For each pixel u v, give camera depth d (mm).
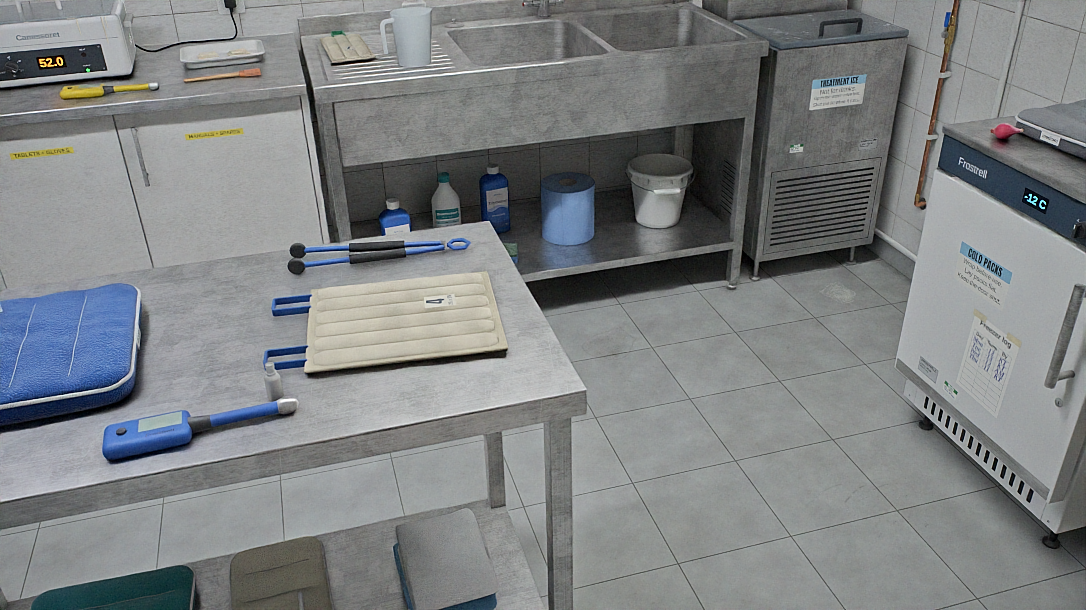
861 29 2984
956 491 2377
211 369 1363
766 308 3203
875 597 2080
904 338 2463
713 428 2626
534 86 2718
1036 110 2103
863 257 3519
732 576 2143
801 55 2936
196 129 2537
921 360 2406
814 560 2181
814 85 3002
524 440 2598
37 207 2517
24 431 1242
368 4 3067
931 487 2392
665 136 3621
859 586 2109
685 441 2578
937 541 2226
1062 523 2098
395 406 1272
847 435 2585
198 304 1533
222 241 2711
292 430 1231
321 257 1674
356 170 3331
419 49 2675
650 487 2416
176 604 1784
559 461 1390
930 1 3018
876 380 2813
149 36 2926
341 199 2734
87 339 1347
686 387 2803
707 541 2242
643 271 3460
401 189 3415
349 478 2473
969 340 2214
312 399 1291
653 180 3202
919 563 2166
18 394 1238
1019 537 2231
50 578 2186
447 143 2727
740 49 2843
